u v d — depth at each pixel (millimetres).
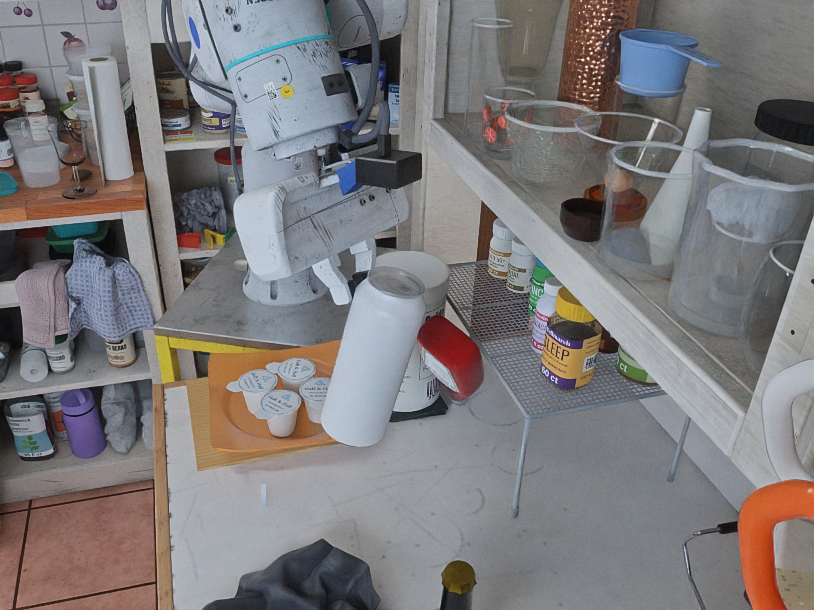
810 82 723
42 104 1868
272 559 802
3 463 2063
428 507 875
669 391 506
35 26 1910
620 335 558
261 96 603
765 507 262
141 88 1704
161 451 941
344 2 702
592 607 761
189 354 2103
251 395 955
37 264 1822
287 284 1270
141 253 1793
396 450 958
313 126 606
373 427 700
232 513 856
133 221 1747
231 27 593
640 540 840
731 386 459
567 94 799
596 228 615
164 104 1936
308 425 967
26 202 1645
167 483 895
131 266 1797
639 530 852
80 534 1964
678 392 496
